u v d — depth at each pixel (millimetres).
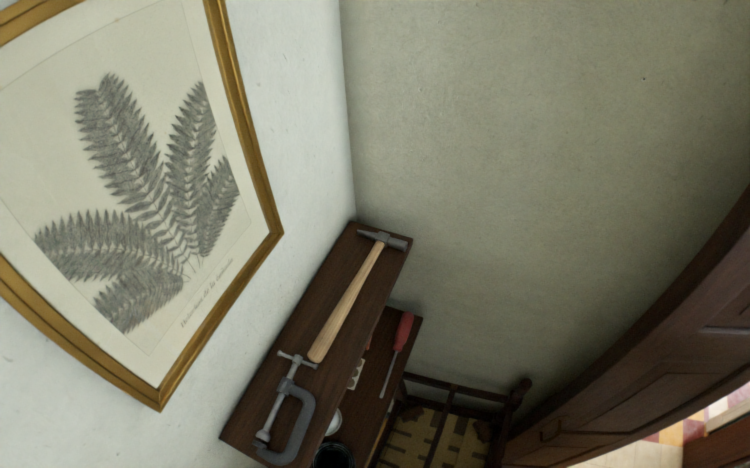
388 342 799
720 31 261
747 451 976
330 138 524
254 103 341
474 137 499
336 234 647
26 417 155
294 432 410
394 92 496
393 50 450
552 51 372
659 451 1527
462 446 1127
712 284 348
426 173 579
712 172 372
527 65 397
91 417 216
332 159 550
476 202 581
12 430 141
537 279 651
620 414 731
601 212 496
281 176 428
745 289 351
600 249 544
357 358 498
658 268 517
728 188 372
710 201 399
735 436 1117
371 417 680
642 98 360
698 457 1329
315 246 575
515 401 962
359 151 599
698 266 361
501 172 522
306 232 532
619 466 1515
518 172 510
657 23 295
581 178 473
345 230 670
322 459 594
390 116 528
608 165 441
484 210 586
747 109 296
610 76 362
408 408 1249
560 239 564
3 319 142
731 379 531
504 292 715
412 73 465
